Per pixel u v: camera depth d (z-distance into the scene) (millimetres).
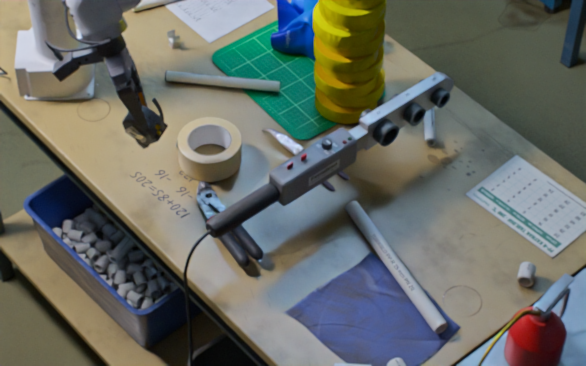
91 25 2313
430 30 4103
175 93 2714
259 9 2876
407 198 2537
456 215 2510
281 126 2653
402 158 2603
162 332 3123
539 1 4192
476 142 2631
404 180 2566
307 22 2738
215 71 2755
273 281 2408
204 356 2976
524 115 3872
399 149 2618
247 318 2356
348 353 2308
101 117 2669
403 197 2538
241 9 2876
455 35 4089
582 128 3840
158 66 2764
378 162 2595
